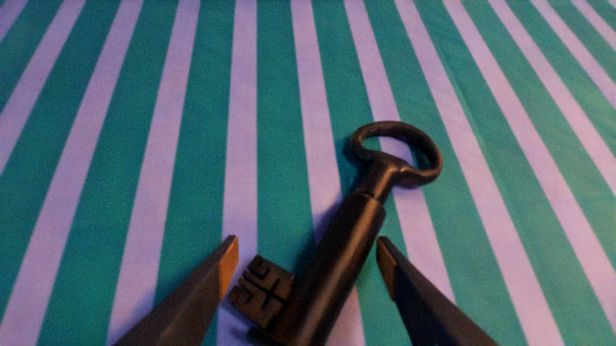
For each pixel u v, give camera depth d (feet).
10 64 0.681
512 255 0.525
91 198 0.530
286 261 0.496
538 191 0.595
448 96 0.713
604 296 0.497
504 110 0.702
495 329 0.462
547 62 0.805
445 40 0.822
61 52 0.710
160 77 0.687
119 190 0.541
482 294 0.488
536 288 0.498
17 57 0.694
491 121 0.682
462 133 0.658
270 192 0.558
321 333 0.372
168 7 0.822
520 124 0.683
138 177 0.556
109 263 0.477
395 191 0.575
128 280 0.466
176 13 0.810
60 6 0.799
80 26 0.762
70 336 0.422
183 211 0.529
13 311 0.433
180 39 0.757
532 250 0.531
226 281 0.397
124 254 0.485
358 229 0.447
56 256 0.476
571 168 0.629
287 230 0.523
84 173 0.554
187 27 0.783
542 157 0.639
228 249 0.416
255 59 0.736
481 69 0.771
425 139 0.597
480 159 0.626
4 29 0.741
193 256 0.491
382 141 0.633
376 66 0.750
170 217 0.522
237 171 0.576
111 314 0.440
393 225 0.540
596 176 0.623
